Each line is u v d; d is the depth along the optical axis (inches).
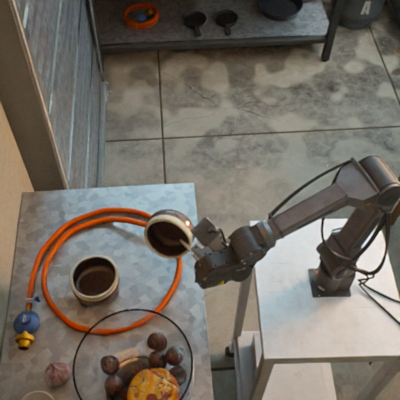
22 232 59.51
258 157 112.80
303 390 73.49
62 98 77.59
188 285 56.06
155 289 55.78
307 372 74.87
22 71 53.46
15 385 50.19
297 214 41.61
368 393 60.55
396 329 52.38
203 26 126.12
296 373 74.78
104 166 110.66
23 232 59.52
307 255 56.91
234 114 119.65
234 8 130.02
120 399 46.76
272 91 123.79
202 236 43.77
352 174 41.65
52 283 56.07
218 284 43.24
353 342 51.62
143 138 115.58
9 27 49.41
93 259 55.39
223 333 91.21
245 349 80.74
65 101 80.44
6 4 47.55
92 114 103.92
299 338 51.80
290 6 130.30
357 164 41.73
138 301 55.01
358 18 132.26
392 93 123.72
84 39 102.11
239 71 127.46
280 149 114.07
